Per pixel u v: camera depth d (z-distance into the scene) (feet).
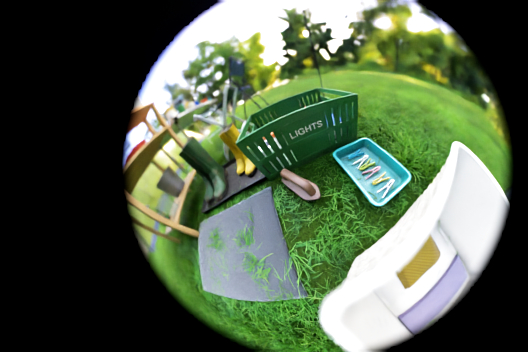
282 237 0.827
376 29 14.787
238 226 0.960
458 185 0.312
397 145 1.116
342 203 0.965
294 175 0.968
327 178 1.157
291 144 1.096
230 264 0.628
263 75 40.142
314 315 0.293
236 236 0.874
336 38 26.823
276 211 1.039
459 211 0.290
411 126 1.422
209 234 0.888
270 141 0.960
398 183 0.928
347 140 1.428
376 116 1.708
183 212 1.208
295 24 18.881
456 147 0.250
